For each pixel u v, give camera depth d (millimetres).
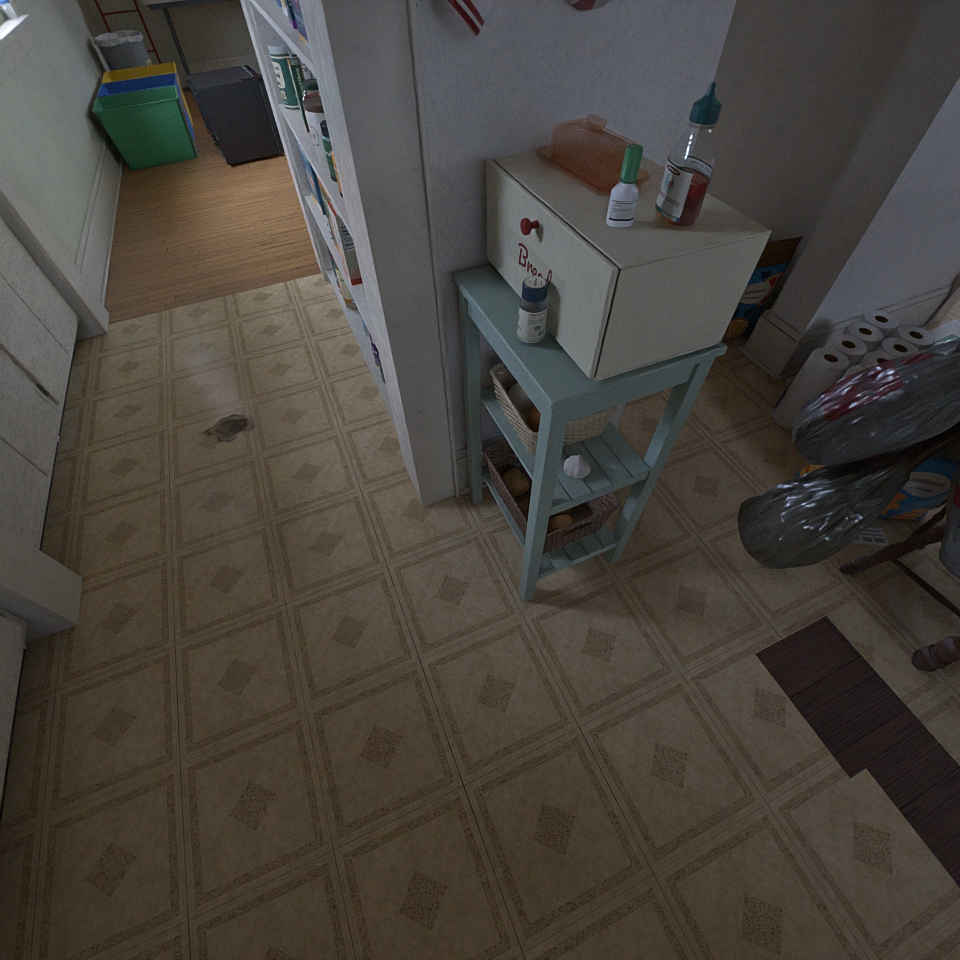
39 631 1269
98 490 1602
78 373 1990
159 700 1186
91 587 1381
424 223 855
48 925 925
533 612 1306
